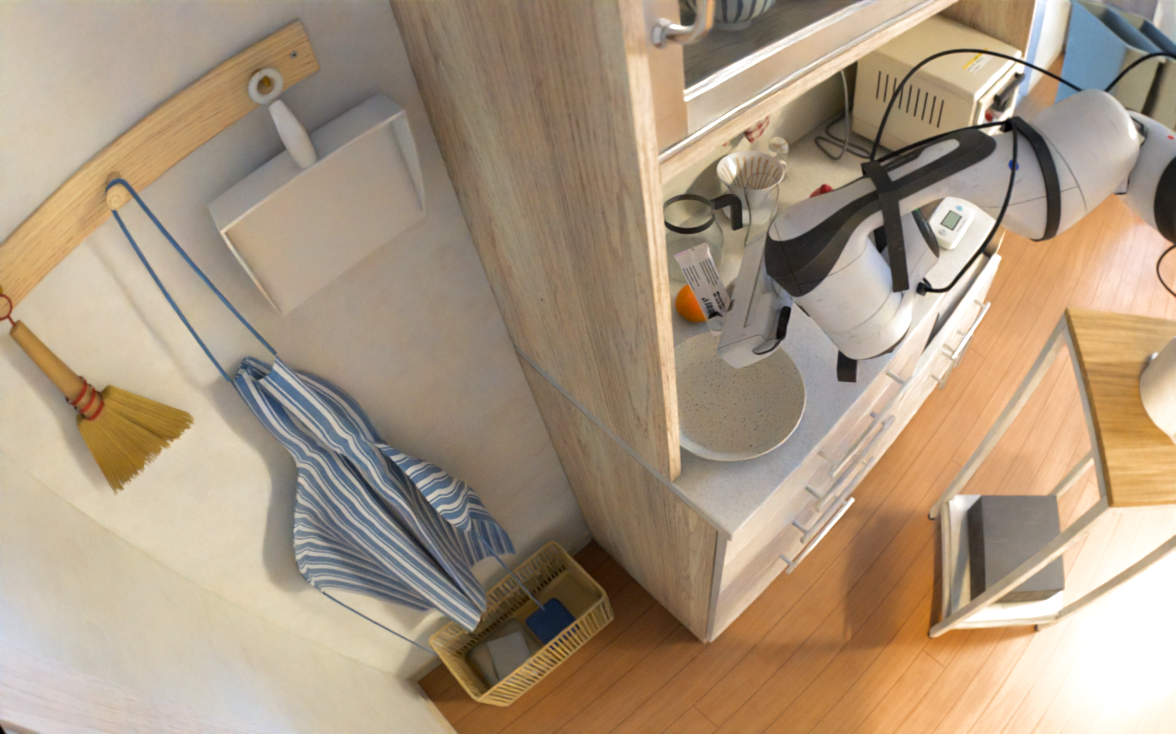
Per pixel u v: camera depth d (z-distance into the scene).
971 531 1.356
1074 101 0.435
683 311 0.946
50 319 0.450
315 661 0.994
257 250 0.580
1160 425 0.695
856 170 1.147
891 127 1.115
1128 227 2.112
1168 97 1.648
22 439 0.468
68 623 0.398
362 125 0.547
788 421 0.811
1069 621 1.272
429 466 0.897
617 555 1.555
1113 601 1.260
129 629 0.506
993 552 1.240
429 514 1.046
